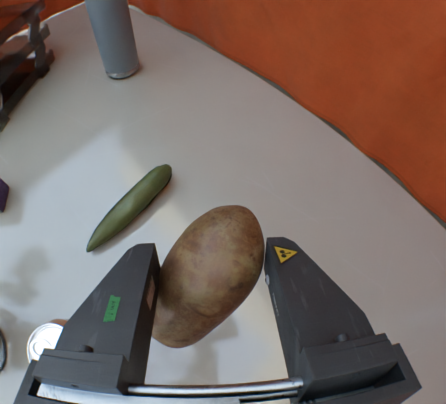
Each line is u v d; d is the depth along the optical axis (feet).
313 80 1.454
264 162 1.427
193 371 0.948
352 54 1.168
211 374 0.946
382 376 0.252
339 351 0.251
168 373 0.938
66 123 1.502
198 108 1.591
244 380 0.939
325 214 1.303
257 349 1.000
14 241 1.138
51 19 2.224
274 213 1.291
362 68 1.188
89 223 1.213
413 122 1.146
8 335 0.930
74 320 0.321
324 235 1.250
